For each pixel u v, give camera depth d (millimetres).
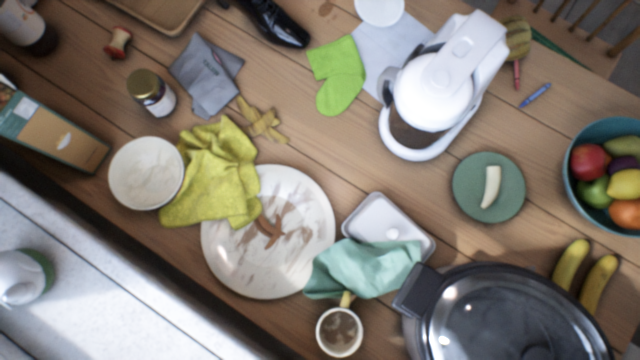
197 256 879
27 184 962
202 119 947
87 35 996
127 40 975
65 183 916
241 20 1001
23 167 1111
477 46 712
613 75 1774
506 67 968
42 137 736
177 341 681
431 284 681
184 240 887
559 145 926
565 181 831
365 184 910
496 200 892
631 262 871
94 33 997
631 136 855
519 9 1339
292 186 894
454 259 873
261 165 899
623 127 873
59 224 725
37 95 963
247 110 946
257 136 936
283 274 855
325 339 833
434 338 658
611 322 842
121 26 1001
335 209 898
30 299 644
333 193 906
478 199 893
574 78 961
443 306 668
